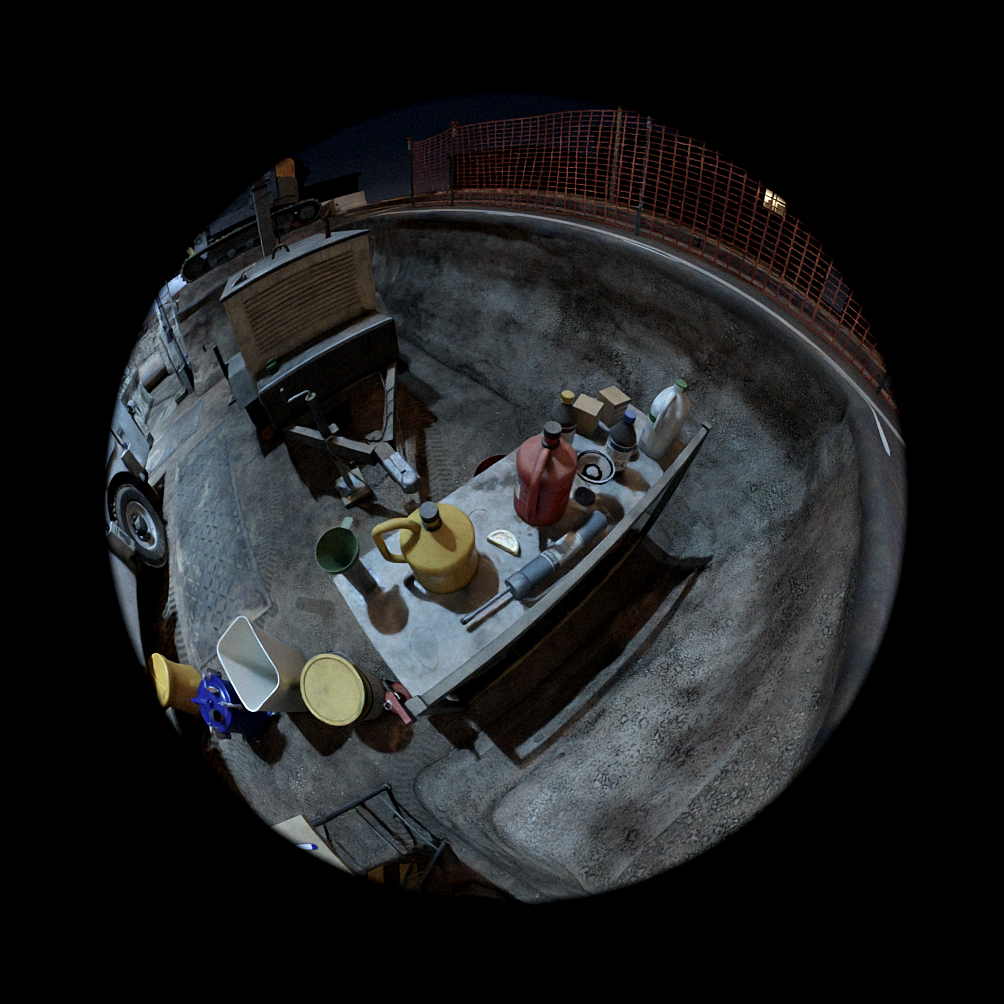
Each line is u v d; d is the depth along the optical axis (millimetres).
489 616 805
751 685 567
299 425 1724
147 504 1434
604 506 950
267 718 1075
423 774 1074
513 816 687
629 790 558
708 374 1524
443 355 2754
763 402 1305
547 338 2190
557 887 563
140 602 1254
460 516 773
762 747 339
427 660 732
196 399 2839
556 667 1460
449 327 2708
